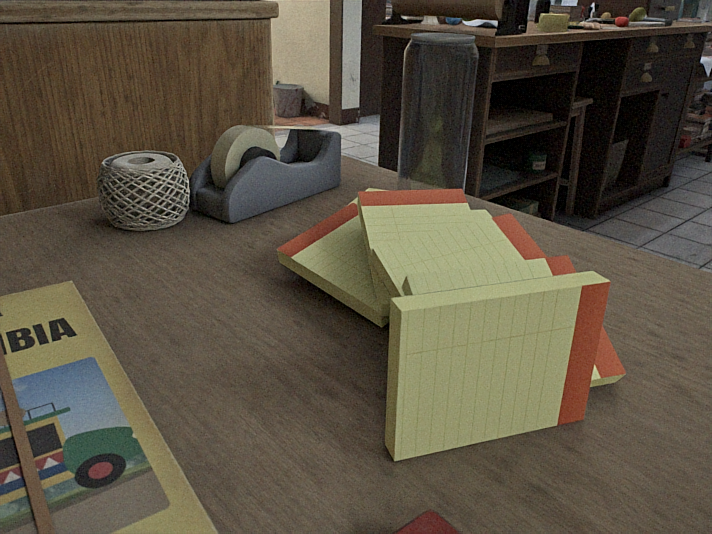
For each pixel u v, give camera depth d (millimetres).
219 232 511
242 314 387
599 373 314
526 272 344
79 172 692
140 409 242
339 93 5015
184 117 757
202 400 307
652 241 2933
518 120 2489
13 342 284
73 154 681
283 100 5293
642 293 428
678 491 259
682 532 240
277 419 295
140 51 694
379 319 372
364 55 5266
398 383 254
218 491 253
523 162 2858
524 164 2878
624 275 455
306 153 630
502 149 2950
